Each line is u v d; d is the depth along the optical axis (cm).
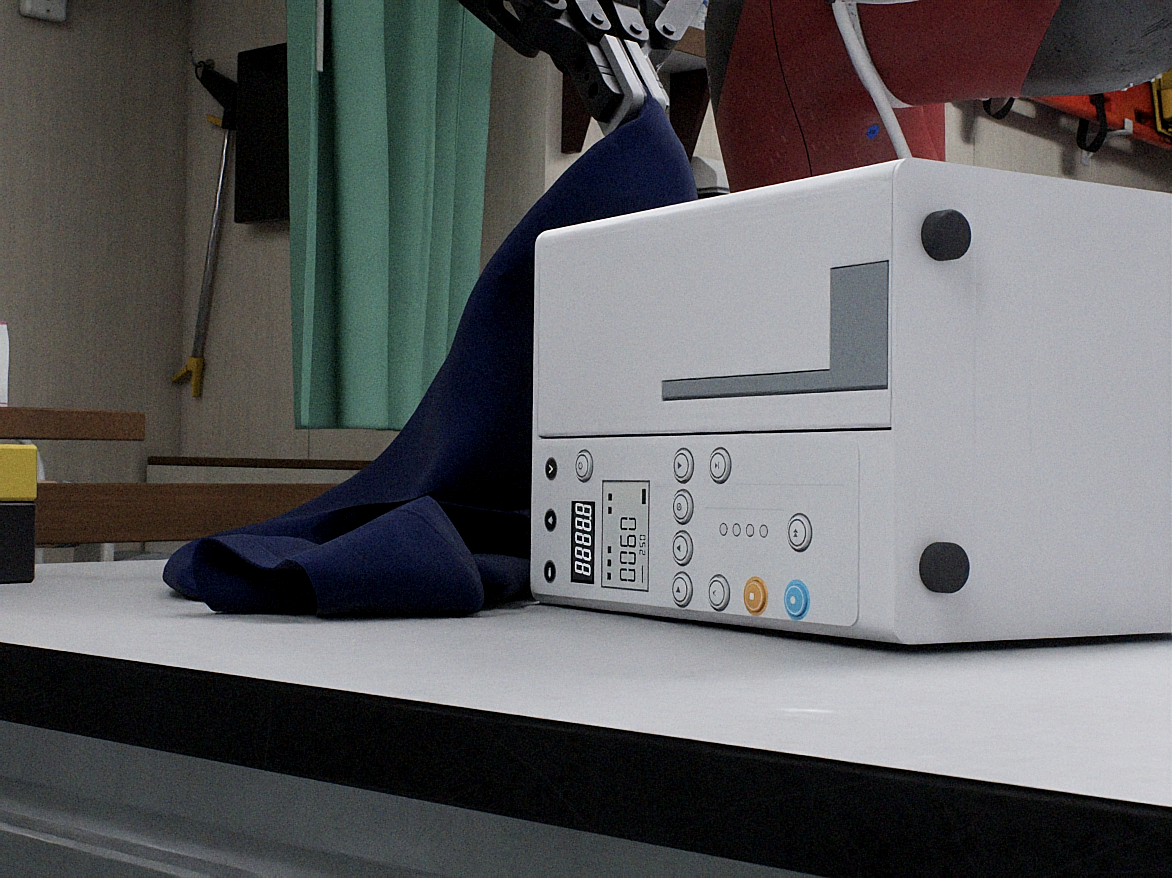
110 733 47.4
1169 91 479.6
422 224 303.9
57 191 366.7
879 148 111.1
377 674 44.8
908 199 51.7
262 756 43.5
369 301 297.4
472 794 39.0
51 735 50.9
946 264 52.4
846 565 52.6
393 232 304.1
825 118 109.0
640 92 69.5
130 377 379.5
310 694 42.5
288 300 367.4
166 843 49.2
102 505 264.6
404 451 74.1
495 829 39.9
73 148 369.5
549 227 69.6
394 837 42.0
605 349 63.3
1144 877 29.4
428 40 303.8
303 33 301.7
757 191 56.9
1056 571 54.4
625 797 36.3
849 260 53.0
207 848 48.1
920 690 43.5
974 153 434.4
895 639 51.3
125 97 378.6
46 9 361.0
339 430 356.5
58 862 50.5
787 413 55.1
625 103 69.6
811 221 54.4
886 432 51.5
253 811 45.2
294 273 300.8
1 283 357.5
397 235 304.0
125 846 49.7
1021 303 53.9
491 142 332.2
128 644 50.7
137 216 380.8
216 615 60.2
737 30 109.4
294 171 301.9
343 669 45.7
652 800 35.9
